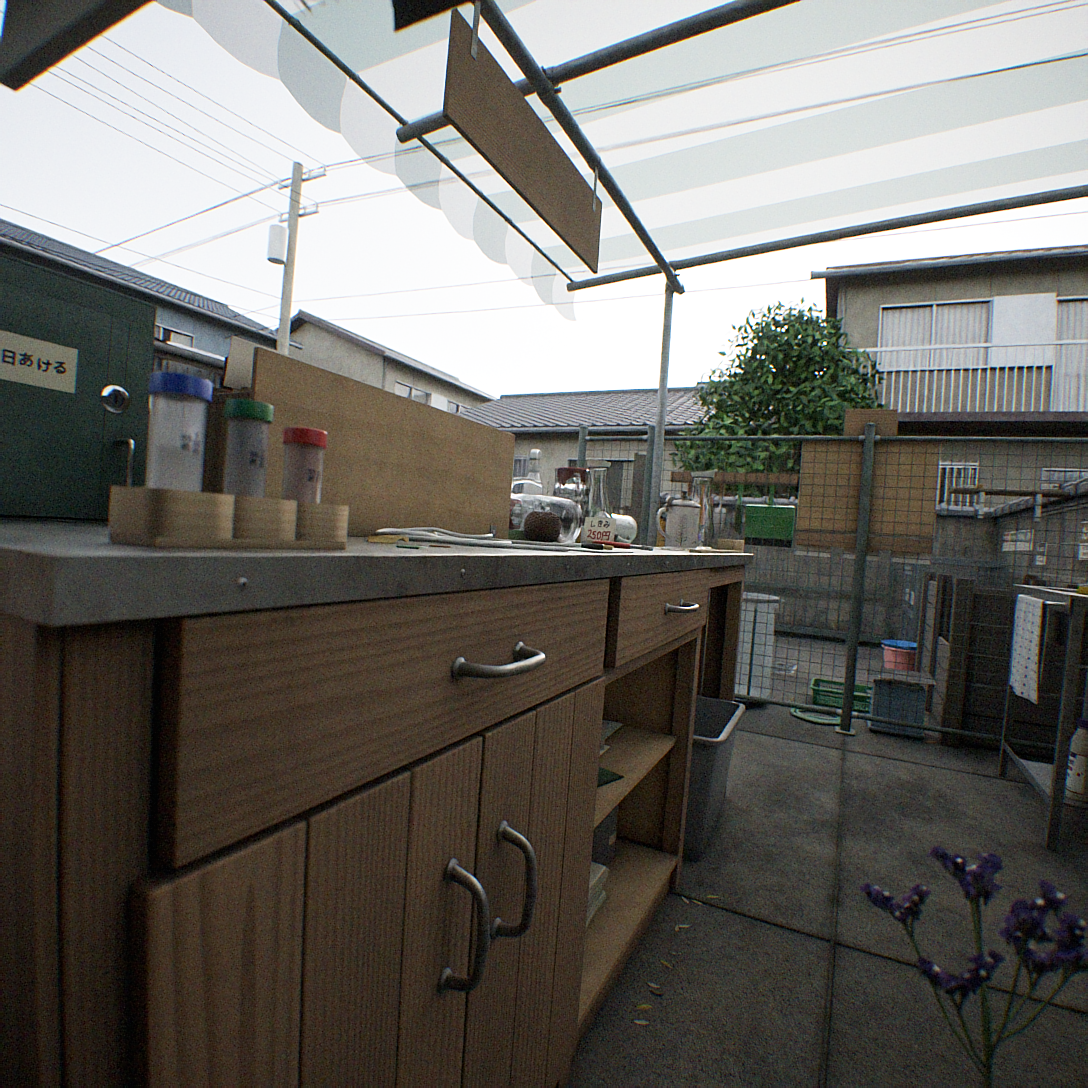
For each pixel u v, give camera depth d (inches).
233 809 13.78
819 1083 37.58
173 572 12.05
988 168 86.41
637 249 115.31
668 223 104.79
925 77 69.07
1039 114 73.91
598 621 33.35
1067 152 81.78
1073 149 81.01
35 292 22.32
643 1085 36.87
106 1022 11.99
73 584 10.42
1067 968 12.46
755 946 51.30
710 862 65.14
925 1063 39.16
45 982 11.02
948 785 91.11
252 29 61.55
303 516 17.14
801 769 94.96
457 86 55.95
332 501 31.48
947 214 98.43
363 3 61.58
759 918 55.40
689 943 51.30
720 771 69.39
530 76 67.73
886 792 87.29
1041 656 75.06
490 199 100.41
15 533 14.66
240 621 13.66
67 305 23.22
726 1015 43.18
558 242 114.04
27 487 22.55
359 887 17.76
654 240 111.42
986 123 76.12
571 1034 34.68
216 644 13.16
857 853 68.68
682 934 52.49
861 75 69.53
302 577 15.00
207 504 14.51
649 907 51.01
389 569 17.84
